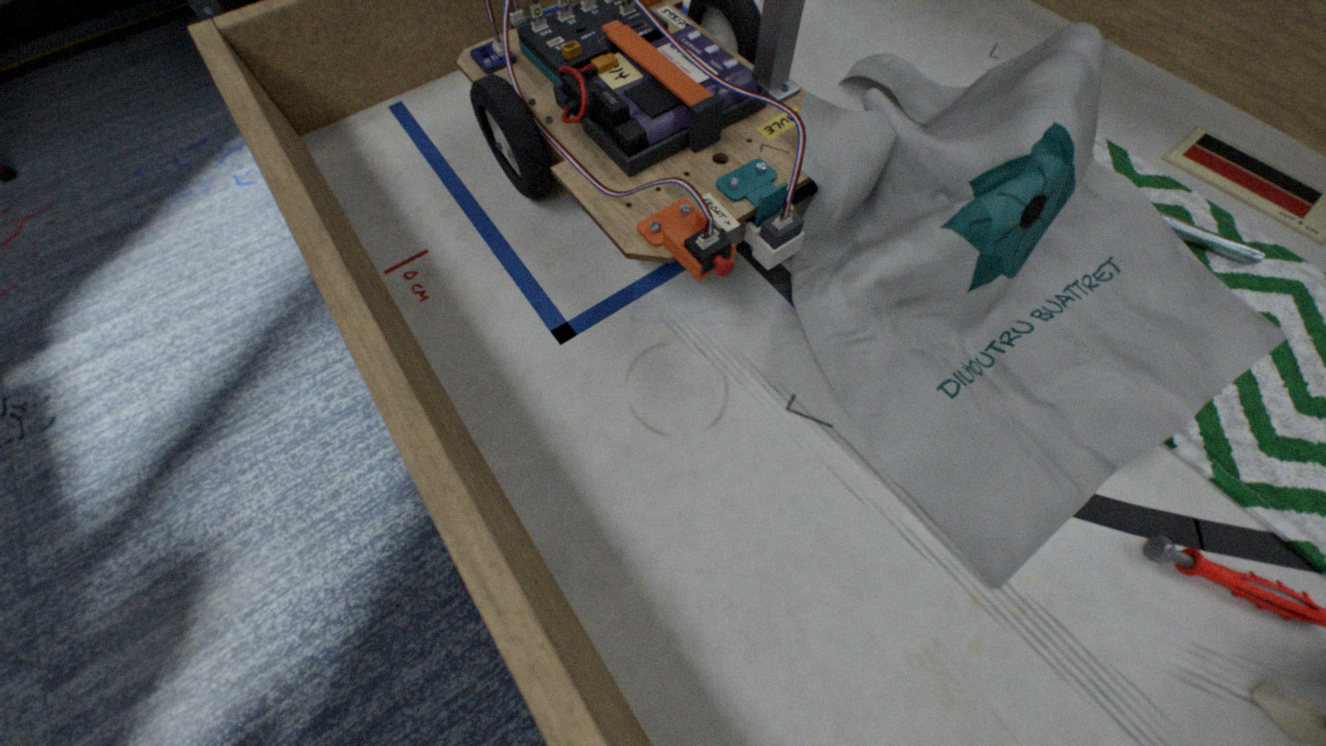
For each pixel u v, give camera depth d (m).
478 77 0.407
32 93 1.332
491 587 0.200
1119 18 0.490
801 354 0.351
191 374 0.943
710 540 0.297
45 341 0.982
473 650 0.731
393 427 0.231
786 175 0.351
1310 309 0.355
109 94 1.322
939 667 0.266
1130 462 0.313
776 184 0.347
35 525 0.823
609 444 0.325
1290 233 0.391
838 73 0.489
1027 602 0.279
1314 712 0.236
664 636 0.275
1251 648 0.267
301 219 0.290
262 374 0.940
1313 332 0.347
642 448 0.323
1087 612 0.276
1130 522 0.297
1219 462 0.308
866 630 0.275
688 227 0.328
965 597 0.281
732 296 0.374
